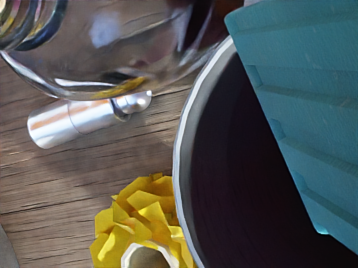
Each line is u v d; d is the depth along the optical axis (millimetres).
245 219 137
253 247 125
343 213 63
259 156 150
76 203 218
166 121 200
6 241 226
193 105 107
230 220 123
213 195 120
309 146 65
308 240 152
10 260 225
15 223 230
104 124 199
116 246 182
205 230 115
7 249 225
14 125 224
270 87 69
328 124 53
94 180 214
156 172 204
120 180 210
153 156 204
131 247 178
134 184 185
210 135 118
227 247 118
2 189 230
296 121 62
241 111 139
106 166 211
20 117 223
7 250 225
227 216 123
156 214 179
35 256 228
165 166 203
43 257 227
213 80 109
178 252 175
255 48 65
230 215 124
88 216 217
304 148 66
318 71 52
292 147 69
